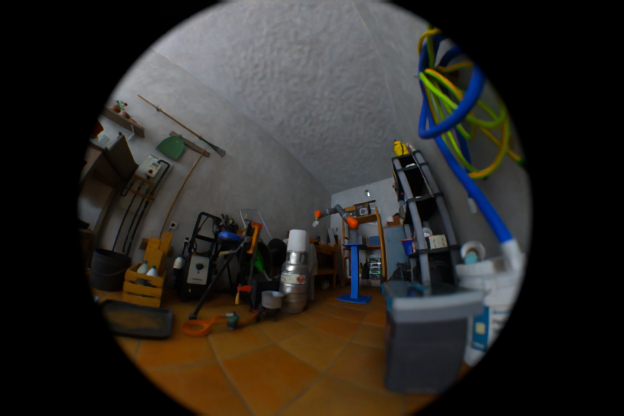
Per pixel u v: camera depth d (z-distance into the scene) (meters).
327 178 3.395
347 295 1.633
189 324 0.407
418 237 0.930
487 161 0.276
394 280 1.625
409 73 0.583
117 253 0.385
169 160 0.905
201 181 1.198
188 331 0.354
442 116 0.396
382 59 0.827
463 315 0.159
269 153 2.155
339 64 1.043
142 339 0.159
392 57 0.630
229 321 0.555
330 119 1.859
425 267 0.798
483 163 0.309
